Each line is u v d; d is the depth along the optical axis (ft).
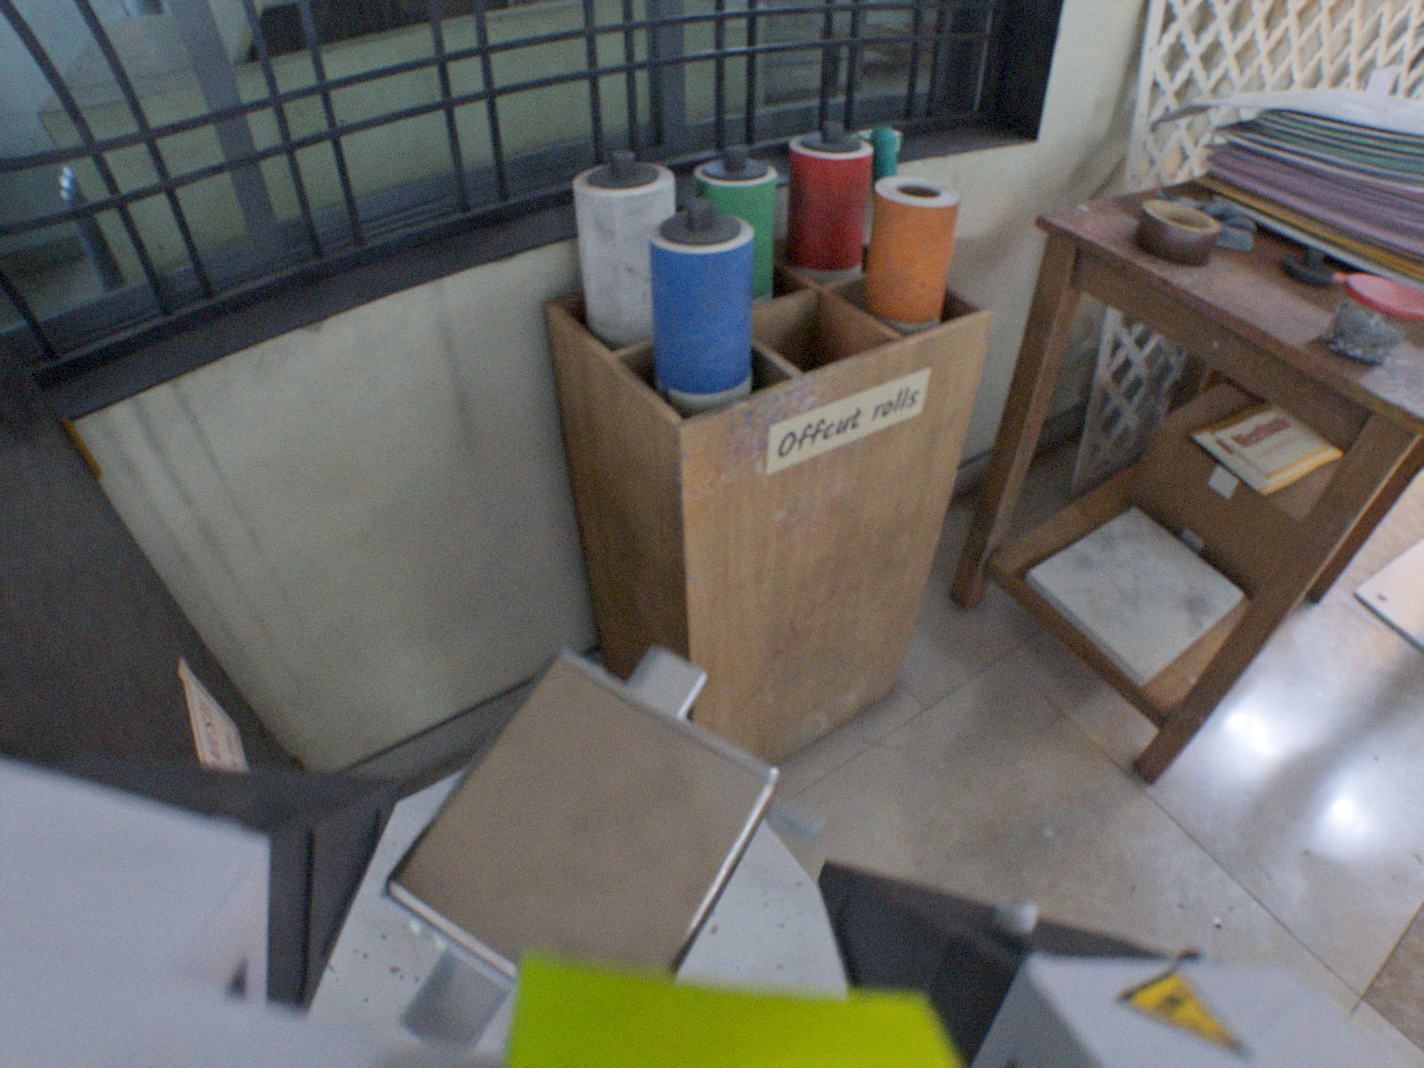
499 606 3.699
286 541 2.805
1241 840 3.662
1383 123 2.818
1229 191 3.299
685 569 2.635
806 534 2.916
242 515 2.625
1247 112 4.439
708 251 2.031
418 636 3.510
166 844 0.190
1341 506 2.507
